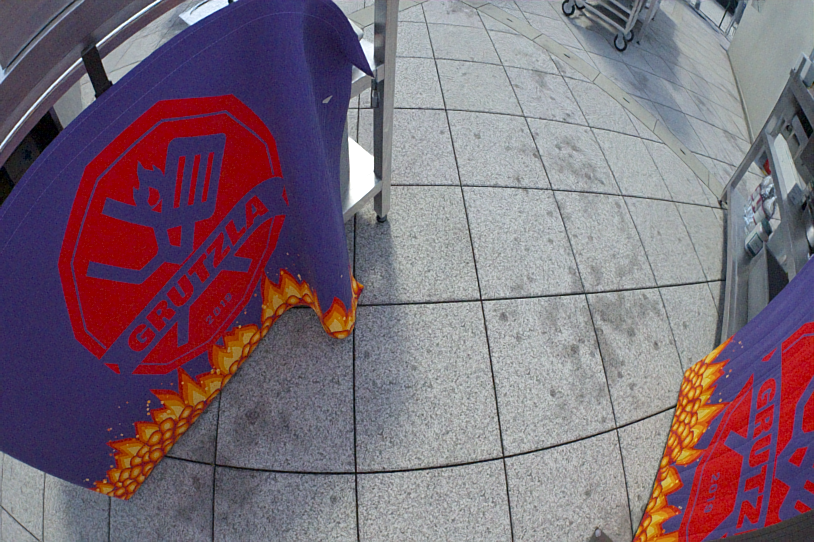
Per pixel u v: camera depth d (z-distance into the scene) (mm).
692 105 2026
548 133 1486
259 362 904
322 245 710
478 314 1030
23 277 249
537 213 1241
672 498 643
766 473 351
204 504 702
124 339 471
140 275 455
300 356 926
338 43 577
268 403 855
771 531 222
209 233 567
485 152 1370
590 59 1982
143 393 562
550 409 905
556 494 792
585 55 1999
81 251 336
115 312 433
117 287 419
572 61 1910
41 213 257
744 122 2257
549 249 1167
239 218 630
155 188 418
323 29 550
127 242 406
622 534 727
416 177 1269
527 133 1465
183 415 713
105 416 481
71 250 320
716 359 769
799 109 776
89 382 422
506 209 1234
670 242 1257
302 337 952
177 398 668
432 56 1709
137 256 434
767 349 521
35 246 259
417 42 1776
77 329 369
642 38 2519
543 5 2372
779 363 451
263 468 776
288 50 466
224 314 708
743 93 2513
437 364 949
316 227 678
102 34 255
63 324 339
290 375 898
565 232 1212
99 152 308
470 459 833
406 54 1699
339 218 829
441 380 929
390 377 922
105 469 519
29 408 295
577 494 791
